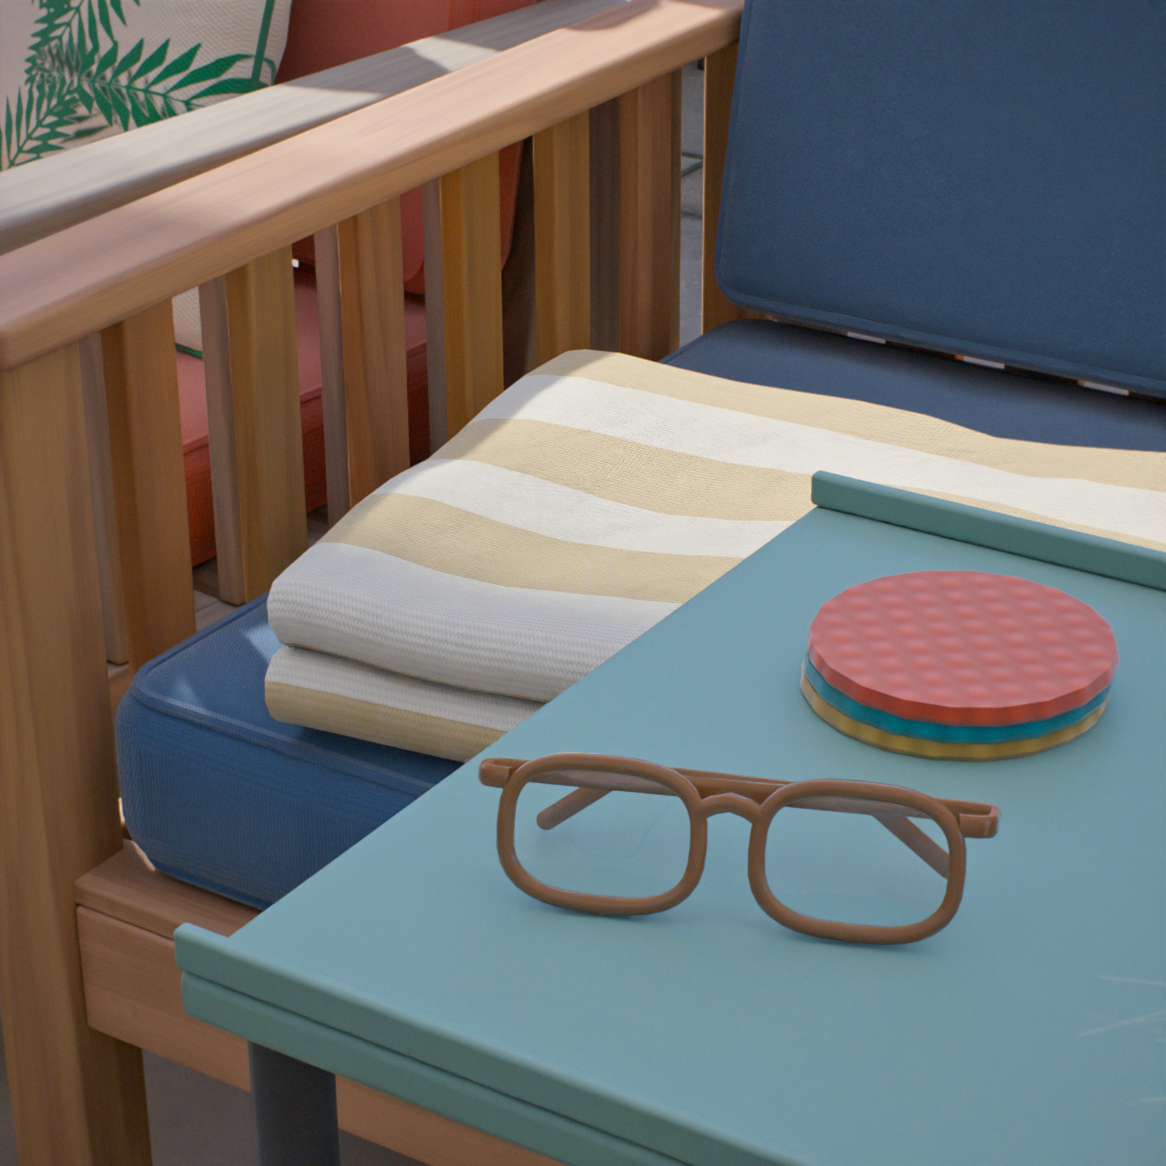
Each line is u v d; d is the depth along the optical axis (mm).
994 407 1728
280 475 1564
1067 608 846
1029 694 797
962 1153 637
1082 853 754
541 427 1470
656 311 1882
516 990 697
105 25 1819
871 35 1731
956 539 933
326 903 734
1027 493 1394
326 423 1786
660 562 1328
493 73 1668
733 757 802
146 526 1474
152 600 1493
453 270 1679
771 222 1791
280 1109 720
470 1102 665
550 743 811
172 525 1492
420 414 1909
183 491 1494
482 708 1302
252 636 1454
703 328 2014
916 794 705
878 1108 653
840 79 1749
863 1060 670
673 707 830
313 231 1475
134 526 1472
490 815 774
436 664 1297
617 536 1367
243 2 1810
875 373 1775
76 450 1384
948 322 1741
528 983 700
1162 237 1657
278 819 1376
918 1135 643
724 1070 667
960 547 928
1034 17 1673
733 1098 657
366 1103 1396
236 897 1427
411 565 1340
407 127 1569
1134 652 859
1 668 1409
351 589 1321
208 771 1392
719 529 1371
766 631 874
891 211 1746
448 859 754
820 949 713
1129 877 743
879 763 799
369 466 1639
